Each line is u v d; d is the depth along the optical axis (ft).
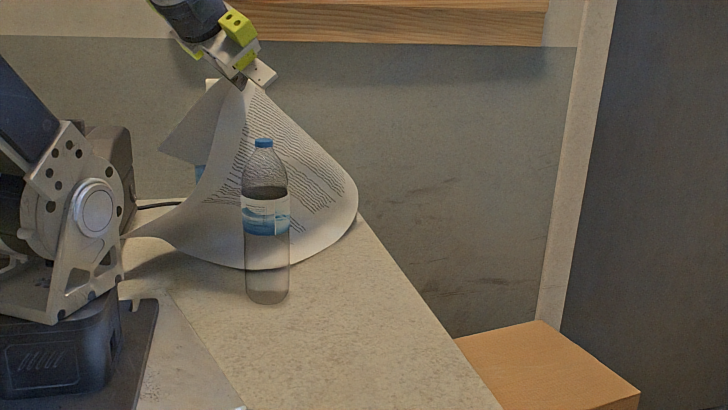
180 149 2.394
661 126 4.775
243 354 1.752
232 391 1.530
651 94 4.645
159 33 2.793
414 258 3.588
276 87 3.021
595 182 4.791
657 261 5.262
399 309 2.045
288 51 2.976
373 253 2.492
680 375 5.861
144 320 1.783
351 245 2.564
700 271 5.446
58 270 1.338
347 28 2.973
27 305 1.361
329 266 2.354
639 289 5.320
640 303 5.382
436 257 3.628
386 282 2.239
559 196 3.669
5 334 1.353
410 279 3.632
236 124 2.189
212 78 2.924
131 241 2.514
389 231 3.479
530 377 3.108
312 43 2.994
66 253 1.349
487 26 3.165
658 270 5.303
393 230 3.484
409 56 3.151
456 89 3.286
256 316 1.963
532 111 3.459
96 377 1.453
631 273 5.229
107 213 1.450
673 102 4.726
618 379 3.123
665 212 5.094
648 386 5.792
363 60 3.093
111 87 2.816
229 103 2.188
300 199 2.555
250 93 2.252
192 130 2.361
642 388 5.779
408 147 3.329
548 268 3.839
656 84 4.626
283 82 3.022
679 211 5.132
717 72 4.740
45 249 1.342
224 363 1.706
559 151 3.602
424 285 3.674
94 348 1.429
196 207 2.207
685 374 5.876
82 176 1.396
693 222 5.218
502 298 3.871
